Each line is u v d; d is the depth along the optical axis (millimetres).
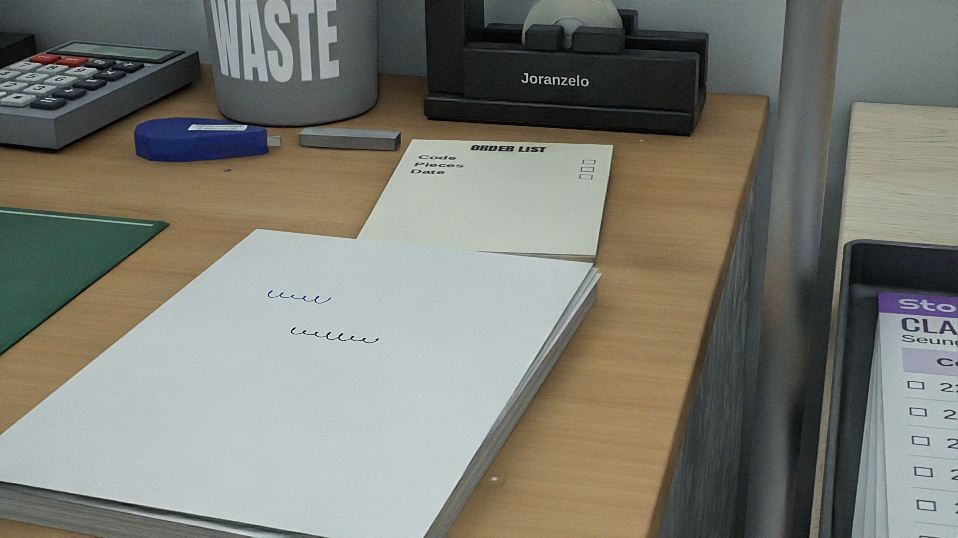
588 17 788
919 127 788
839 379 467
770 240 535
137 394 487
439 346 517
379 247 604
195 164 750
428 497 425
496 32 828
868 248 575
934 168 726
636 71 771
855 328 552
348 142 767
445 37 799
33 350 552
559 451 477
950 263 569
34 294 596
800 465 938
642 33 813
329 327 533
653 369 530
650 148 762
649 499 449
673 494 544
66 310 585
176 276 615
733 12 838
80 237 653
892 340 529
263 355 512
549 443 482
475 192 691
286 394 485
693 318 569
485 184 700
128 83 817
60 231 660
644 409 502
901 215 667
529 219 657
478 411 473
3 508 443
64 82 810
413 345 518
